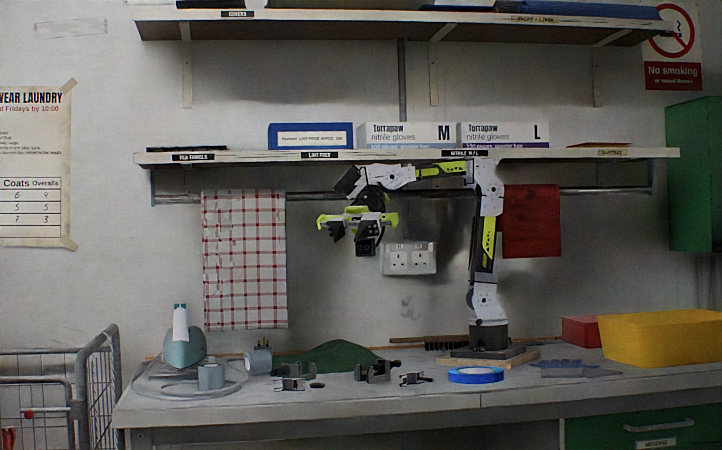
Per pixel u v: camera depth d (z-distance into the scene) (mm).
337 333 2319
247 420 1620
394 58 2351
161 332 2238
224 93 2270
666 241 2492
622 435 1803
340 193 2152
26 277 2177
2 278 2165
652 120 2486
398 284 2349
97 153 2211
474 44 2391
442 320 2370
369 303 2335
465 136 2193
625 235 2468
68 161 2191
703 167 2284
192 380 1862
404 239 2332
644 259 2478
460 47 2384
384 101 2345
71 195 2199
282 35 2238
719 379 1796
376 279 2339
